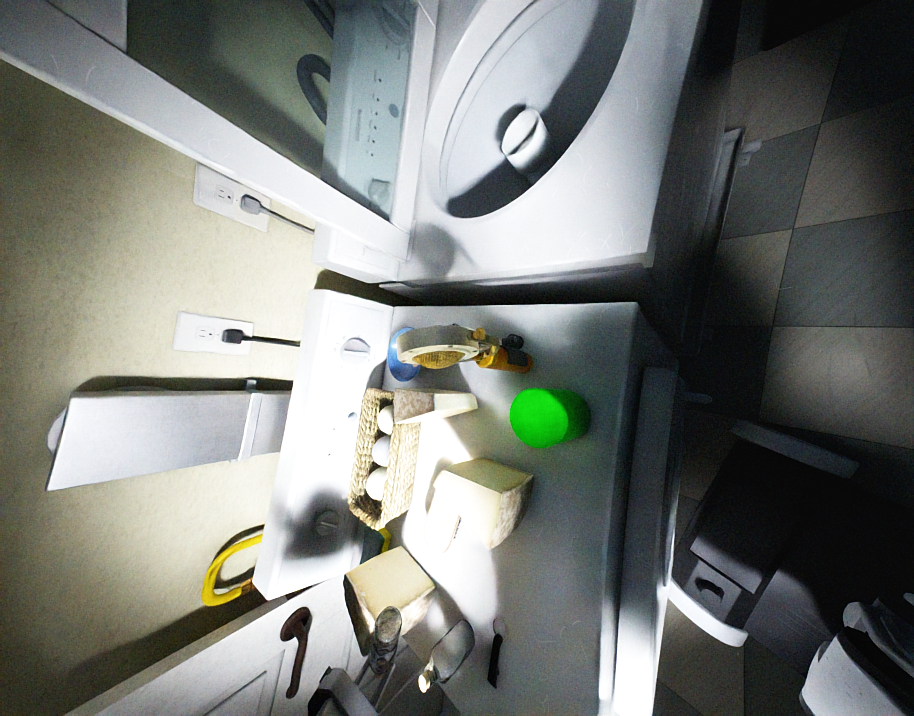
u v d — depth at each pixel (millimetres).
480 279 616
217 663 673
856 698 444
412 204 713
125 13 382
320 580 706
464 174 907
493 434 518
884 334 867
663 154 400
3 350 516
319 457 678
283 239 762
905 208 878
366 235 625
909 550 721
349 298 688
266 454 721
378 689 439
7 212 509
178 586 701
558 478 439
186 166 632
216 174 660
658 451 469
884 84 934
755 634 836
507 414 504
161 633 695
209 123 433
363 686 987
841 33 998
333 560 717
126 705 585
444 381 609
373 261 711
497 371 527
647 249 398
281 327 776
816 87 1006
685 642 1044
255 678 740
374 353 729
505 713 462
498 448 509
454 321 609
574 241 458
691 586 878
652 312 696
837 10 1009
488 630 490
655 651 501
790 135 1021
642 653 466
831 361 908
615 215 426
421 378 656
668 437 473
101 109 377
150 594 671
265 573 667
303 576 684
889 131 914
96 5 368
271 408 714
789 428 939
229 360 706
